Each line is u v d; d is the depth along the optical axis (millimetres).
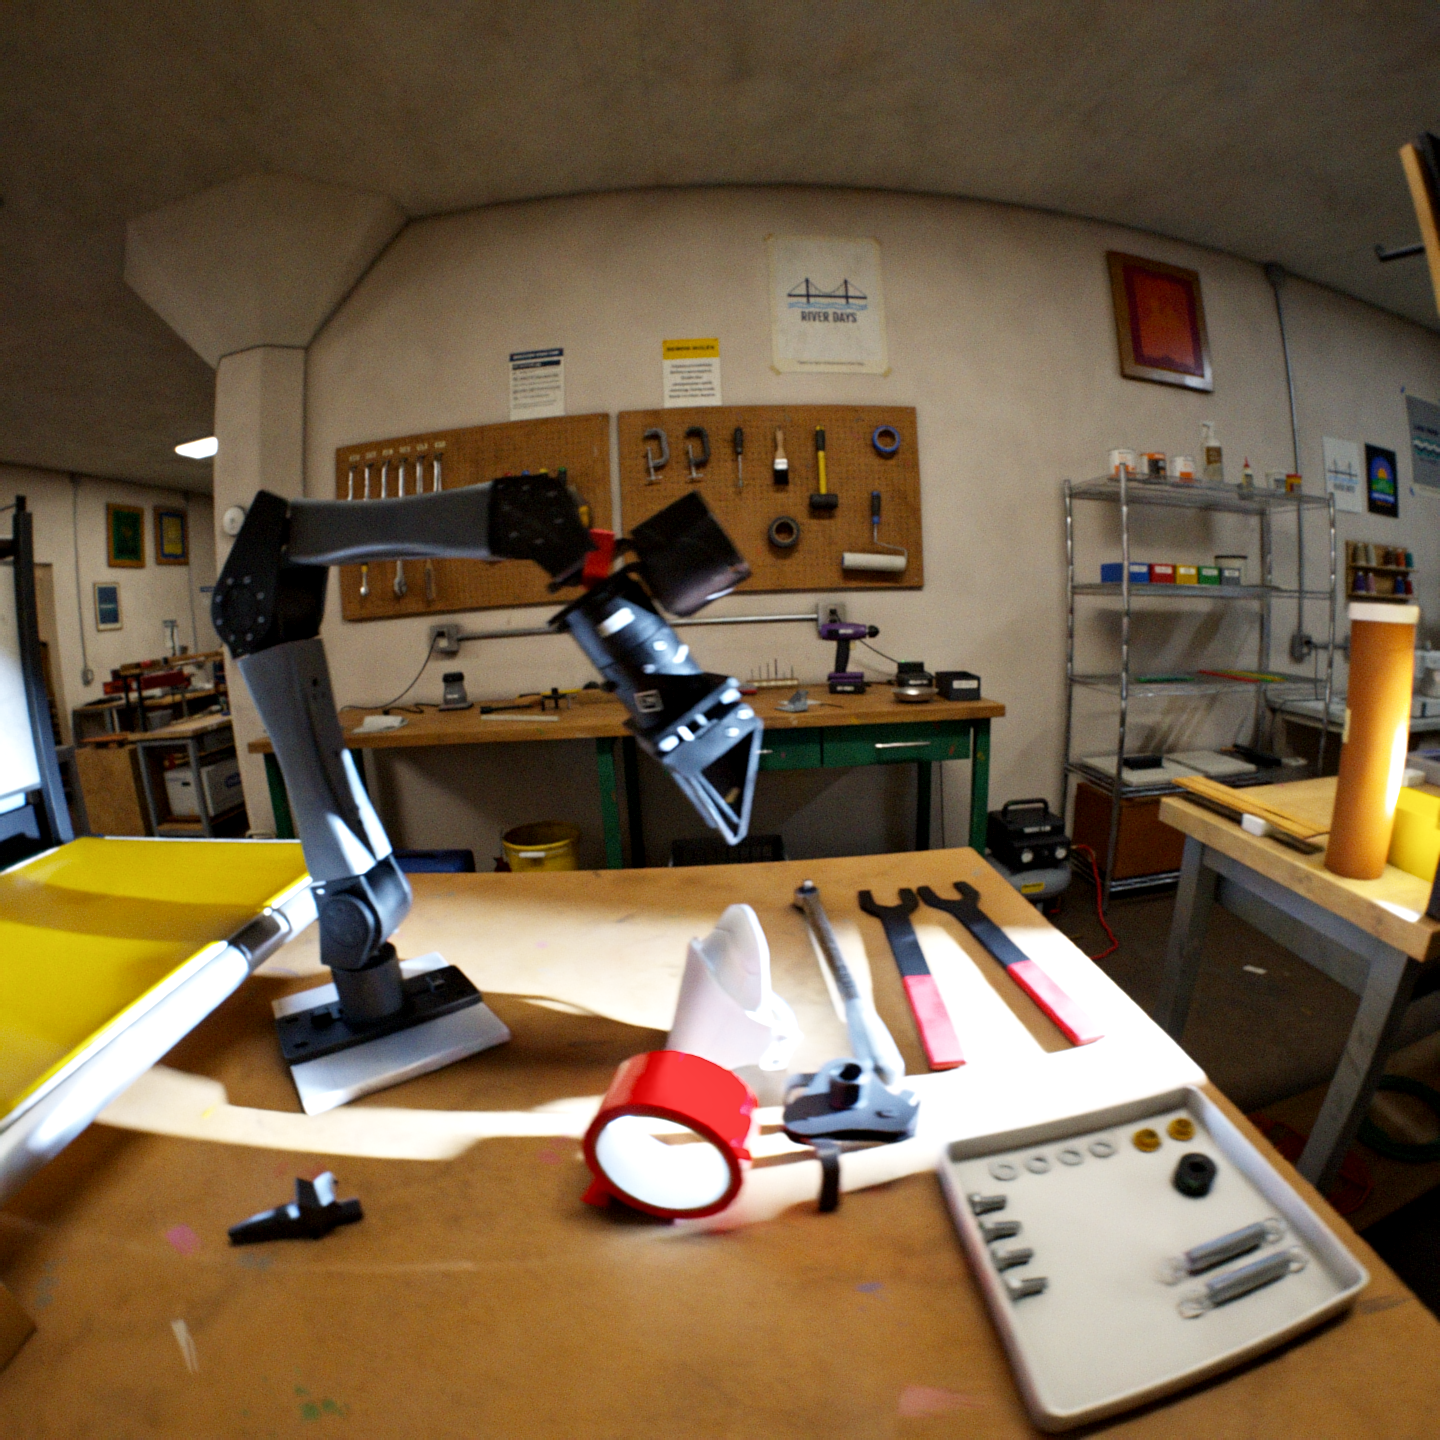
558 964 676
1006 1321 244
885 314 2365
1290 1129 944
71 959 432
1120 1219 306
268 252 1851
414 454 2364
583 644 463
